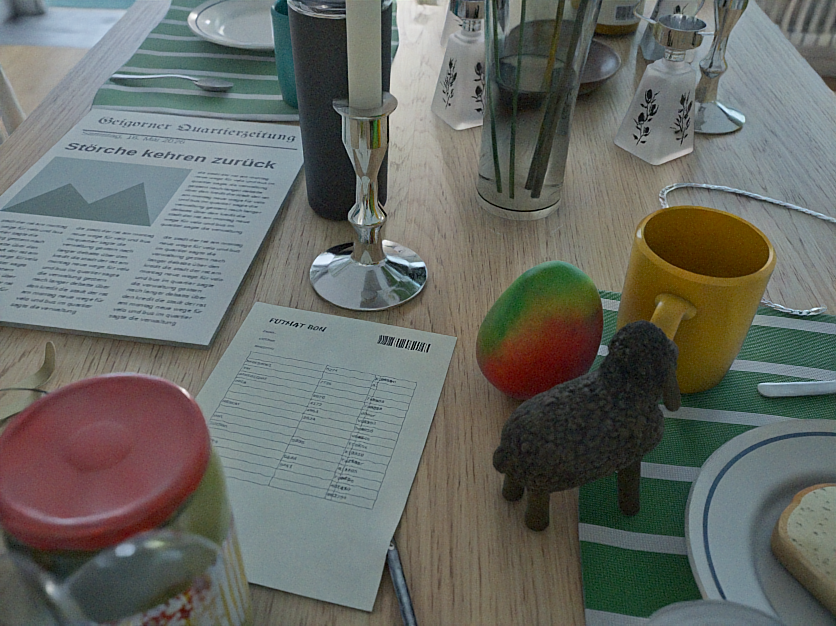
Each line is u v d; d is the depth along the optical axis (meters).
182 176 0.695
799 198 0.698
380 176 0.641
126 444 0.278
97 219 0.640
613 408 0.382
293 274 0.597
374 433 0.475
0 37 2.904
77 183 0.683
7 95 1.179
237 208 0.657
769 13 2.615
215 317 0.549
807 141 0.782
